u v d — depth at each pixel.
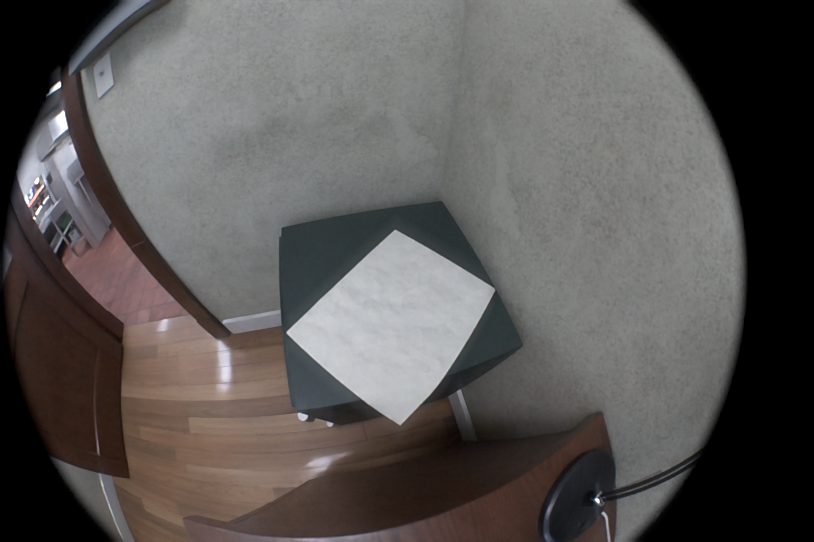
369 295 0.514
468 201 0.599
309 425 0.868
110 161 0.309
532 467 0.205
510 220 0.455
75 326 0.526
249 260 0.777
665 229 0.125
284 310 0.492
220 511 0.544
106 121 0.222
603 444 0.190
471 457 0.474
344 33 0.326
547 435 0.338
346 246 0.593
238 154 0.489
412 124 0.547
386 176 0.664
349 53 0.369
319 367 0.425
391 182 0.685
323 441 0.831
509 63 0.283
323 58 0.366
